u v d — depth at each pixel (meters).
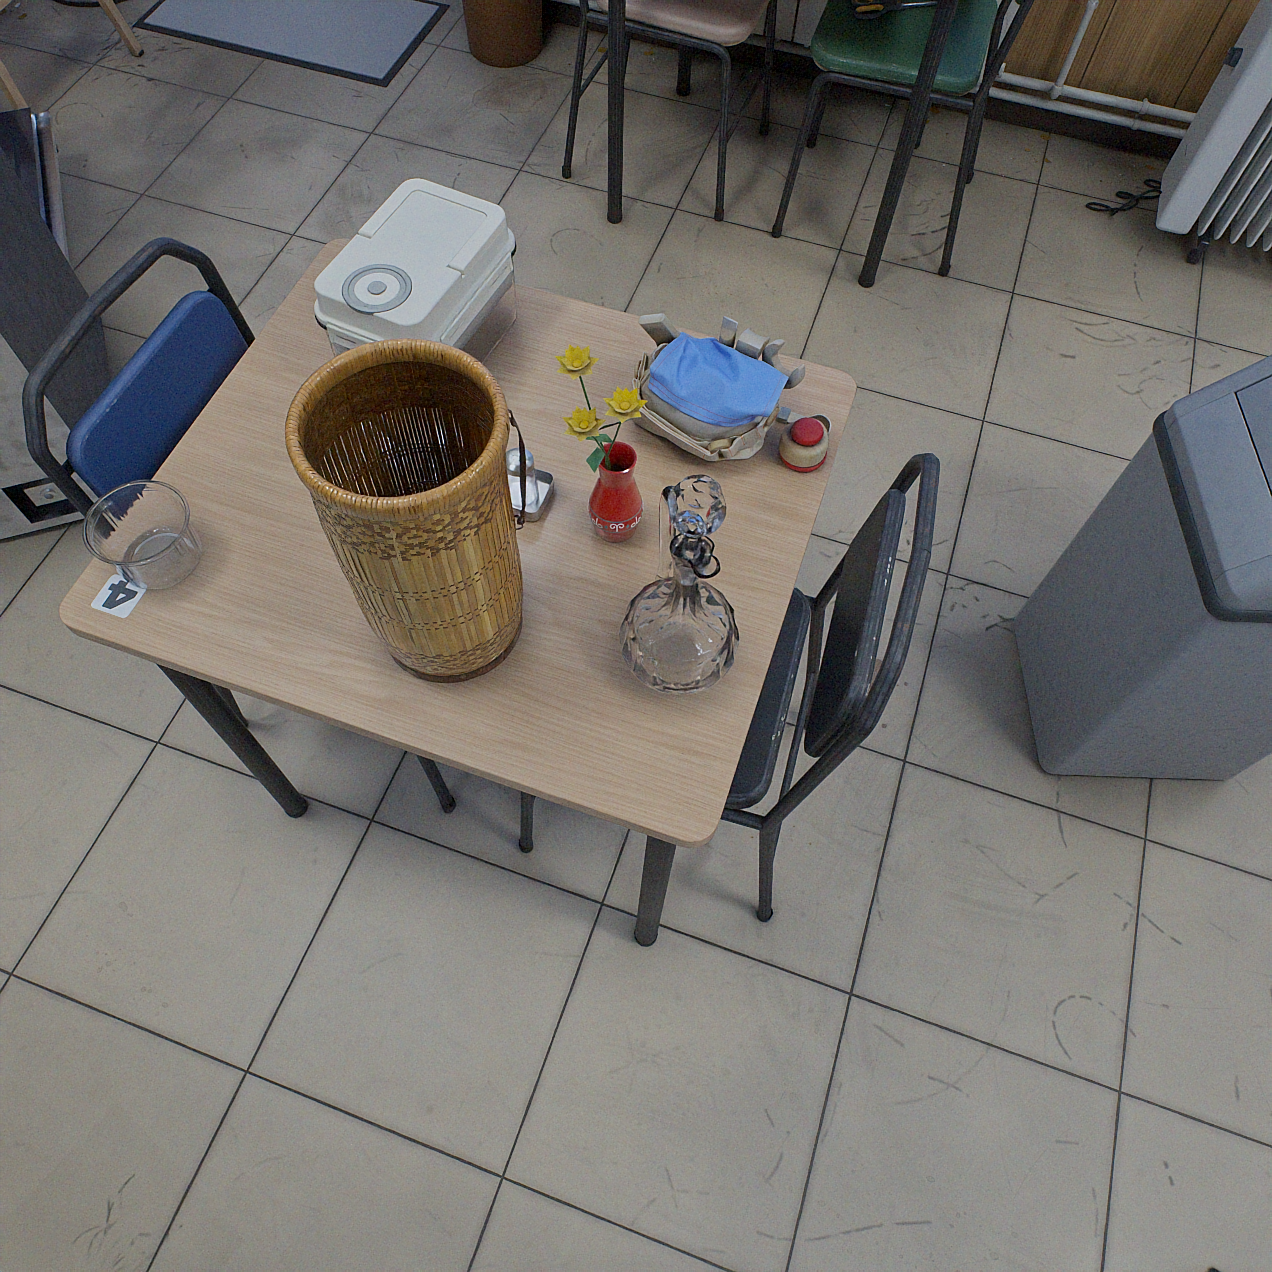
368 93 2.828
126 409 1.259
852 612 1.167
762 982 1.666
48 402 1.806
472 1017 1.632
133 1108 1.559
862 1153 1.545
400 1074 1.589
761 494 1.227
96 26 2.965
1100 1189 1.526
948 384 2.326
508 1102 1.571
